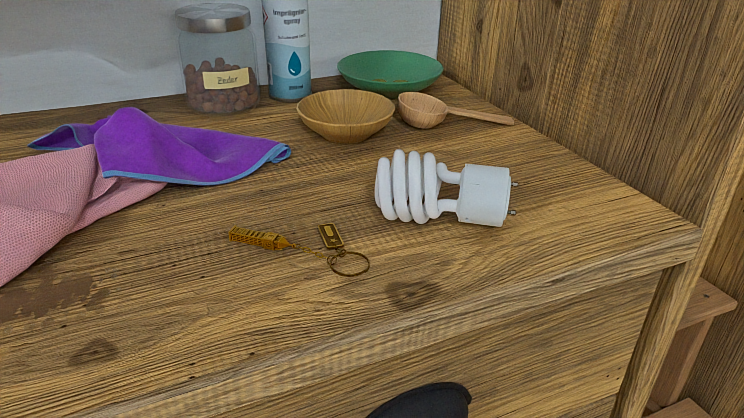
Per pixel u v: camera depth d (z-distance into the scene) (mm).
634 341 511
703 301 892
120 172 443
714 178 448
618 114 522
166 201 464
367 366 374
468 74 735
